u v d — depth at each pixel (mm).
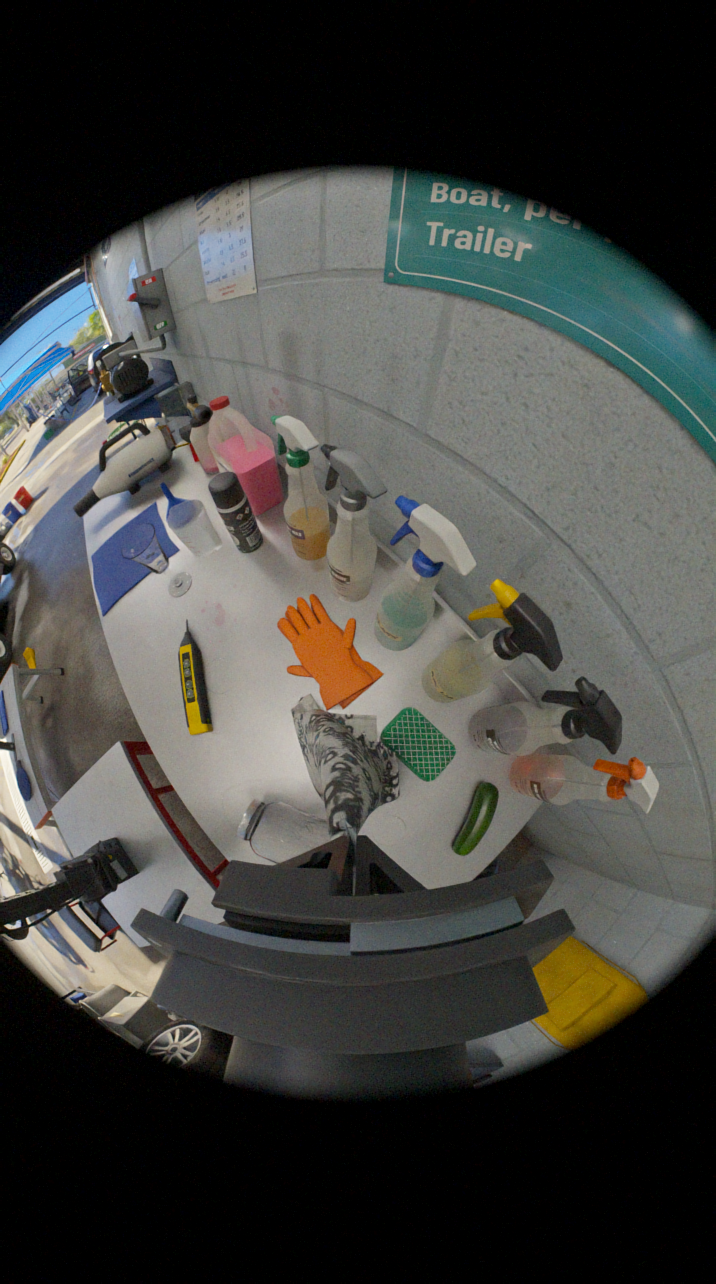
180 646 482
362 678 495
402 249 78
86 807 351
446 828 416
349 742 266
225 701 482
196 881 336
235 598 553
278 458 631
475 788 442
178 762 435
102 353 666
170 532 614
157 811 385
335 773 171
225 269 156
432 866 389
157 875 326
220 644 518
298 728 452
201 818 401
